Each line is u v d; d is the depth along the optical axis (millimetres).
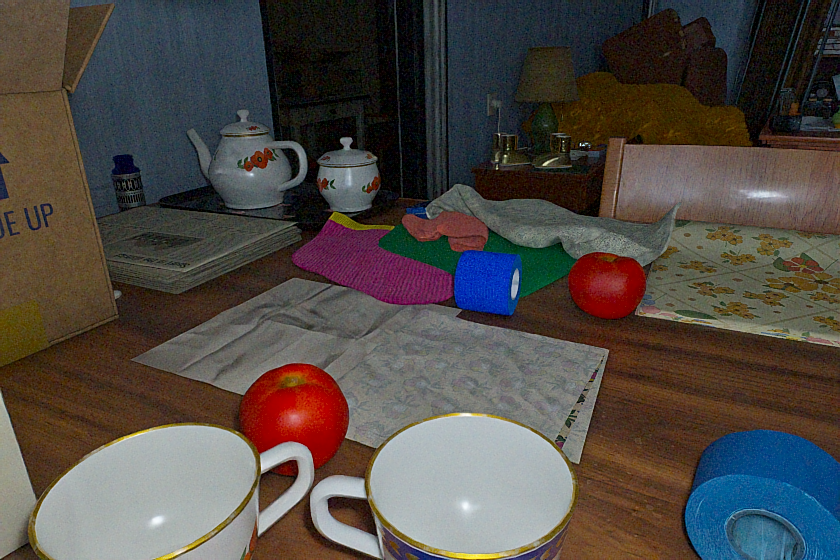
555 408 381
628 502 306
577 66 3419
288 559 277
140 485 277
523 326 505
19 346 471
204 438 280
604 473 328
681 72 3261
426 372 428
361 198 866
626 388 409
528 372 424
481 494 287
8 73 423
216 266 634
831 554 232
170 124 1031
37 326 481
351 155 849
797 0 4381
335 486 244
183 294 596
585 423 368
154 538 276
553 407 382
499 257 513
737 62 5651
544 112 2329
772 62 4649
